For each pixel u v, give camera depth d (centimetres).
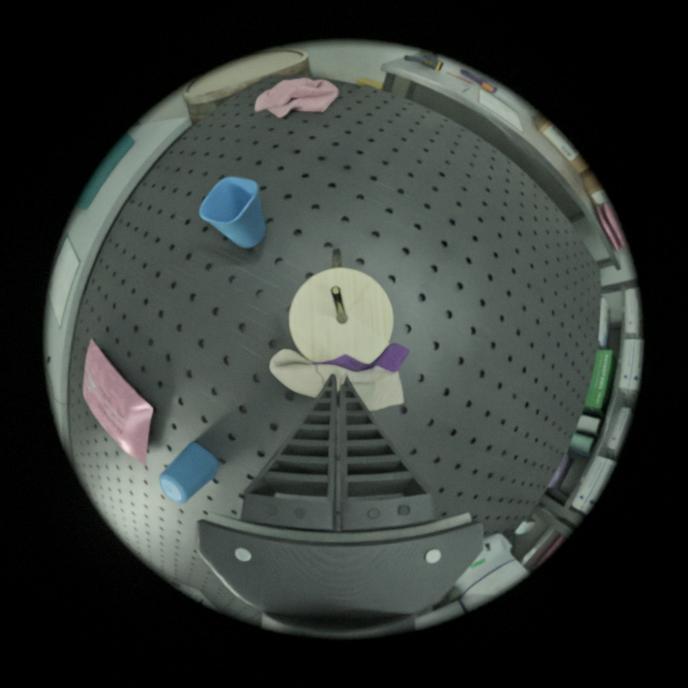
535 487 33.4
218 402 29.4
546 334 33.7
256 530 6.5
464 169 33.3
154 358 28.6
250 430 29.6
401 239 31.7
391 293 31.4
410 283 31.6
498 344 32.6
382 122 32.4
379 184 31.8
